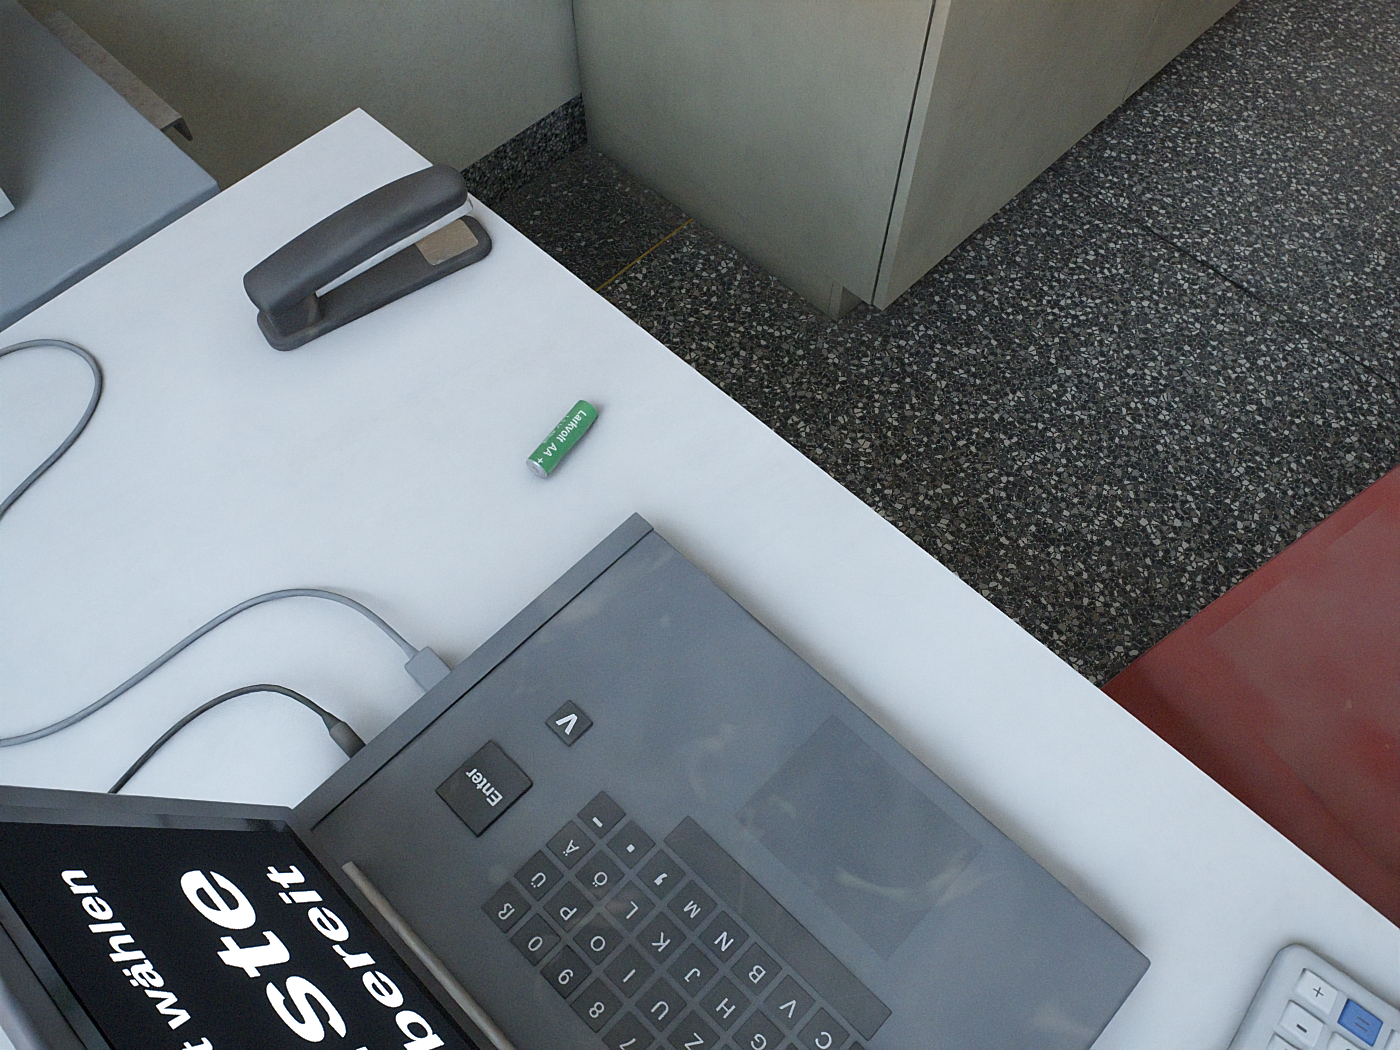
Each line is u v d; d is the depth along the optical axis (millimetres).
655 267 1667
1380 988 489
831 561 594
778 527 604
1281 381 1575
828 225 1483
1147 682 868
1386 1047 463
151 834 381
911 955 474
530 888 485
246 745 541
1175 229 1718
